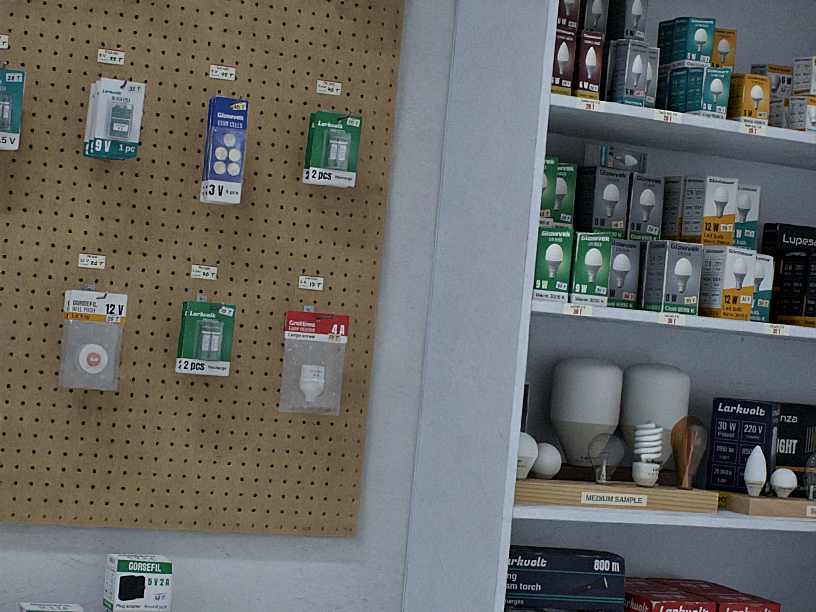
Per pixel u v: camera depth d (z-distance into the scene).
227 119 2.902
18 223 2.849
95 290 2.899
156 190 2.933
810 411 3.346
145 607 2.855
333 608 3.093
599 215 3.055
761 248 3.290
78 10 2.877
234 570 3.023
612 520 2.890
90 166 2.891
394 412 3.127
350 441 3.073
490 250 2.933
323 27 3.036
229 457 2.992
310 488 3.048
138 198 2.922
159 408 2.944
